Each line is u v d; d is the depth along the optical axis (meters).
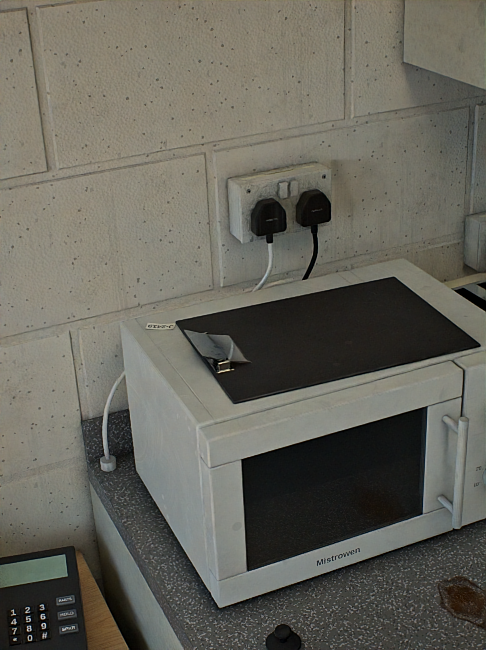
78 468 1.552
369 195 1.574
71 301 1.435
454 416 1.251
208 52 1.370
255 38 1.390
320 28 1.424
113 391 1.485
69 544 1.603
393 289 1.422
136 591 1.424
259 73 1.414
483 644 1.172
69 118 1.327
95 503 1.559
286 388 1.194
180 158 1.417
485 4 1.293
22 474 1.519
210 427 1.138
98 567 1.646
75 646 1.372
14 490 1.520
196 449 1.161
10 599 1.429
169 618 1.271
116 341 1.491
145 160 1.399
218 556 1.190
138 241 1.441
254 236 1.459
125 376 1.521
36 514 1.554
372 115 1.521
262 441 1.146
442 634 1.190
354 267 1.617
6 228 1.351
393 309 1.366
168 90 1.368
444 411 1.241
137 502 1.447
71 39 1.286
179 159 1.416
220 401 1.183
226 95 1.406
